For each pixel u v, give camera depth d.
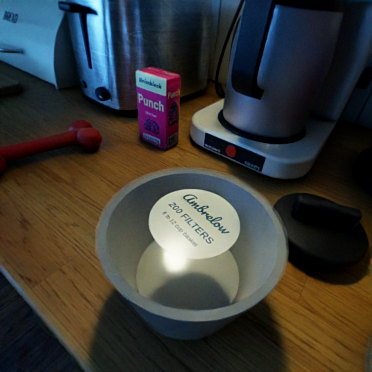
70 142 0.326
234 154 0.330
